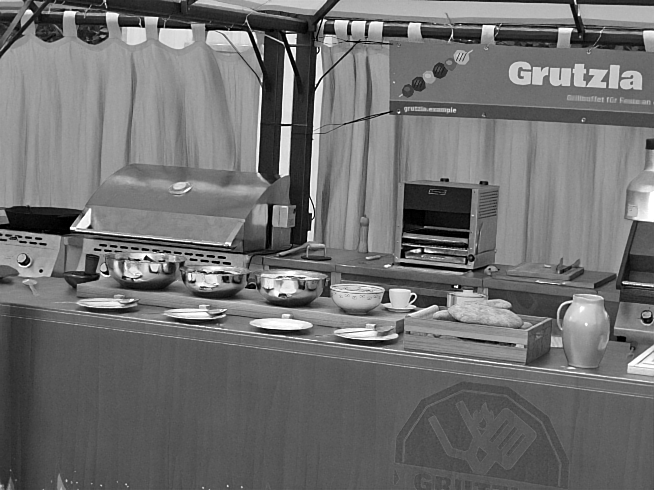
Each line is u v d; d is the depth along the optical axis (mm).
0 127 8789
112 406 5320
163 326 5219
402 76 7678
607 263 7436
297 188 7958
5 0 8508
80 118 8599
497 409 4762
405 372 4876
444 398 4828
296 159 7947
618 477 4623
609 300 6609
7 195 8833
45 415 5438
